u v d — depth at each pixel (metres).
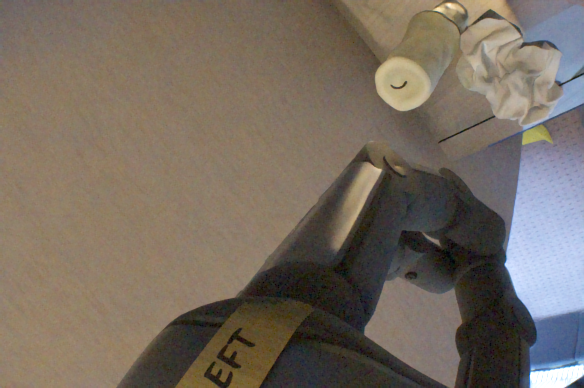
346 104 0.404
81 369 0.191
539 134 1.072
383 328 0.341
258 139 0.321
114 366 0.203
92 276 0.214
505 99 0.322
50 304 0.192
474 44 0.330
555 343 1.265
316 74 0.391
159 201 0.256
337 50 0.427
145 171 0.256
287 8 0.400
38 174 0.210
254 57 0.347
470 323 0.093
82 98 0.241
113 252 0.227
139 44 0.279
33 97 0.218
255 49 0.351
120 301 0.220
